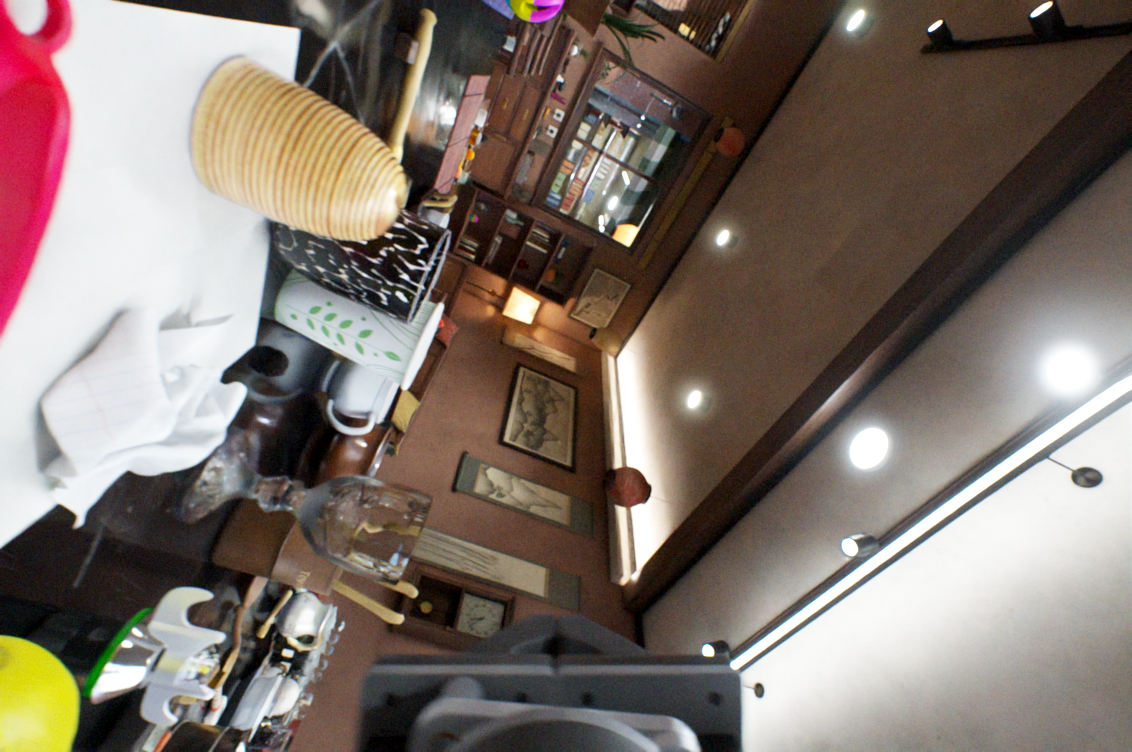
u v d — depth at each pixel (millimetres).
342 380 598
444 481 3466
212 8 197
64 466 210
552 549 3447
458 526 3229
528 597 3063
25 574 235
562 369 5464
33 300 175
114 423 206
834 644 1950
